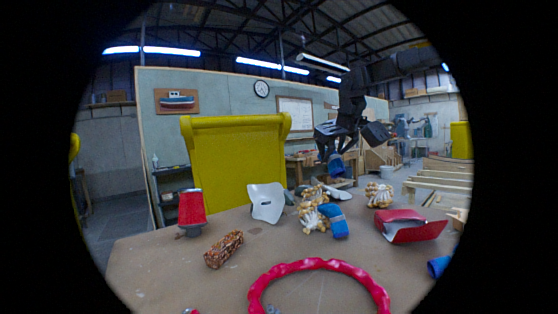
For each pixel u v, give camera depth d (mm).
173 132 2272
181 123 1096
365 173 4604
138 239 506
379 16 3751
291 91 3355
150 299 276
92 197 3789
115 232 2243
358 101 353
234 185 1417
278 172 1544
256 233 511
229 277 338
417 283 255
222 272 354
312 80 7962
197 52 3671
